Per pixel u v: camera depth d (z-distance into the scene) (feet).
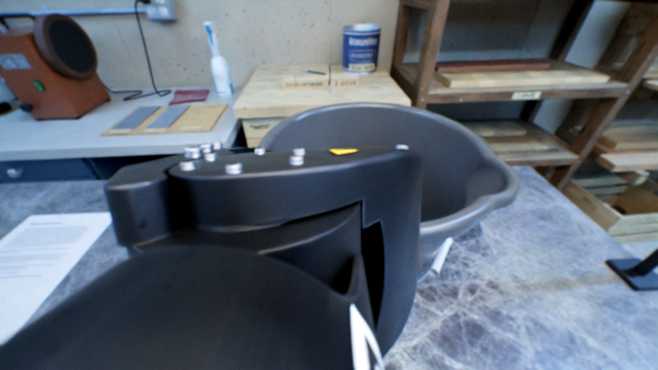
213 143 0.391
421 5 2.913
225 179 0.183
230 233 0.189
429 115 1.521
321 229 0.189
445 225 0.830
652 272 1.510
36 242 1.815
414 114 1.577
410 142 1.656
